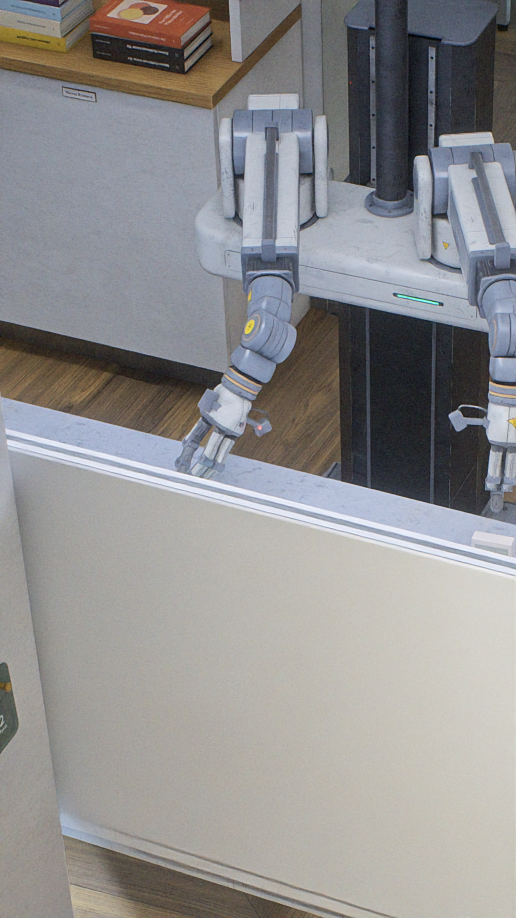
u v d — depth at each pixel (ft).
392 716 8.696
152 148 15.300
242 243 11.425
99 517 8.680
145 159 15.384
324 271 12.031
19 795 9.392
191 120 15.020
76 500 8.674
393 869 9.268
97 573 8.886
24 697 9.195
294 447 16.115
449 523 11.434
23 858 9.591
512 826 8.804
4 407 12.299
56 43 15.275
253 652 8.797
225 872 9.783
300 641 8.647
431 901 9.295
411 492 13.811
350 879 9.425
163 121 15.120
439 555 8.102
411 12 12.047
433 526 11.419
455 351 13.018
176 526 8.535
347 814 9.171
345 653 8.585
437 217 11.758
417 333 13.026
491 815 8.814
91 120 15.366
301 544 8.320
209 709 9.119
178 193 15.450
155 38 14.928
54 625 9.193
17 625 8.967
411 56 11.940
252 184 11.656
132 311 16.298
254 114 11.923
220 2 15.804
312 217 12.268
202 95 14.808
